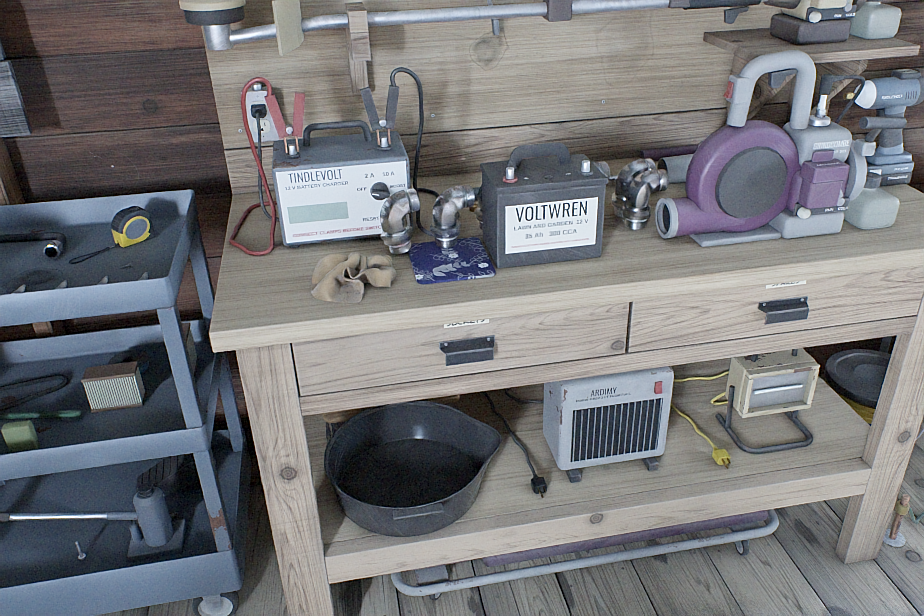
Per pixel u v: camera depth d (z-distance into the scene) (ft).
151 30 5.468
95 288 4.335
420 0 5.397
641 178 4.934
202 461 5.043
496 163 4.729
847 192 4.839
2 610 5.295
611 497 5.559
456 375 4.662
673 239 4.930
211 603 5.770
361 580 6.216
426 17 4.983
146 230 5.240
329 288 4.377
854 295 4.934
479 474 5.328
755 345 4.977
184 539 5.756
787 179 4.769
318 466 5.915
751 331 4.915
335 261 4.473
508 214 4.472
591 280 4.487
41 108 5.576
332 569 5.207
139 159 5.872
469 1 5.462
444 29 5.520
